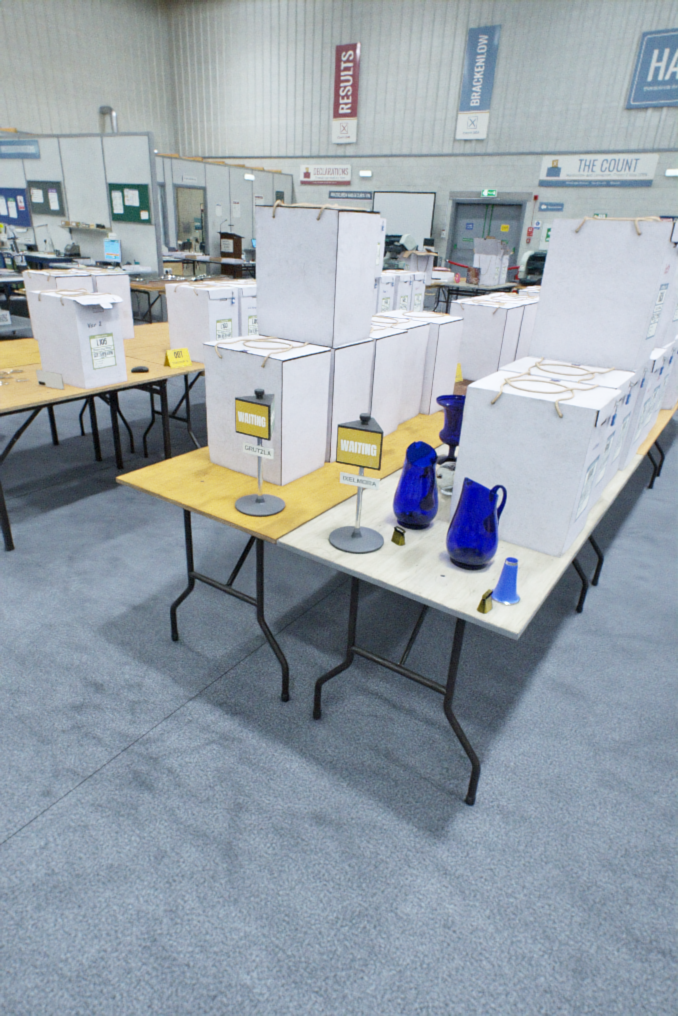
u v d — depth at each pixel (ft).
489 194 50.528
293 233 6.580
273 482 6.715
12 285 35.721
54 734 6.414
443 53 49.401
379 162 55.056
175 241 51.097
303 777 6.057
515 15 45.775
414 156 53.108
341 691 7.184
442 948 4.707
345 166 56.944
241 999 4.347
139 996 4.340
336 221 6.260
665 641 8.393
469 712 6.975
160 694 7.006
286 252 6.706
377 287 16.269
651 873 5.346
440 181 52.590
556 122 46.551
